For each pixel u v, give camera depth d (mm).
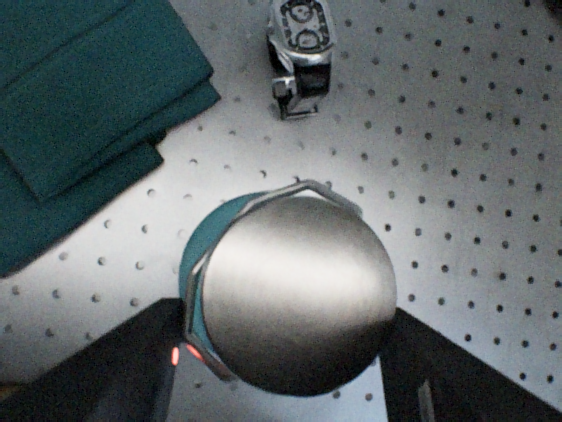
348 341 133
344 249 134
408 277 370
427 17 386
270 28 288
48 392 80
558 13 410
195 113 333
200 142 346
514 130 395
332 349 132
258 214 130
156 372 118
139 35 325
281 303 130
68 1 315
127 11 324
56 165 302
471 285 379
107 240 330
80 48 312
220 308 127
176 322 141
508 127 394
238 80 354
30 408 75
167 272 337
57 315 322
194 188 344
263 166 354
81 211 312
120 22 323
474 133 388
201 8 353
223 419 337
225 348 127
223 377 132
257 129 355
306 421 348
